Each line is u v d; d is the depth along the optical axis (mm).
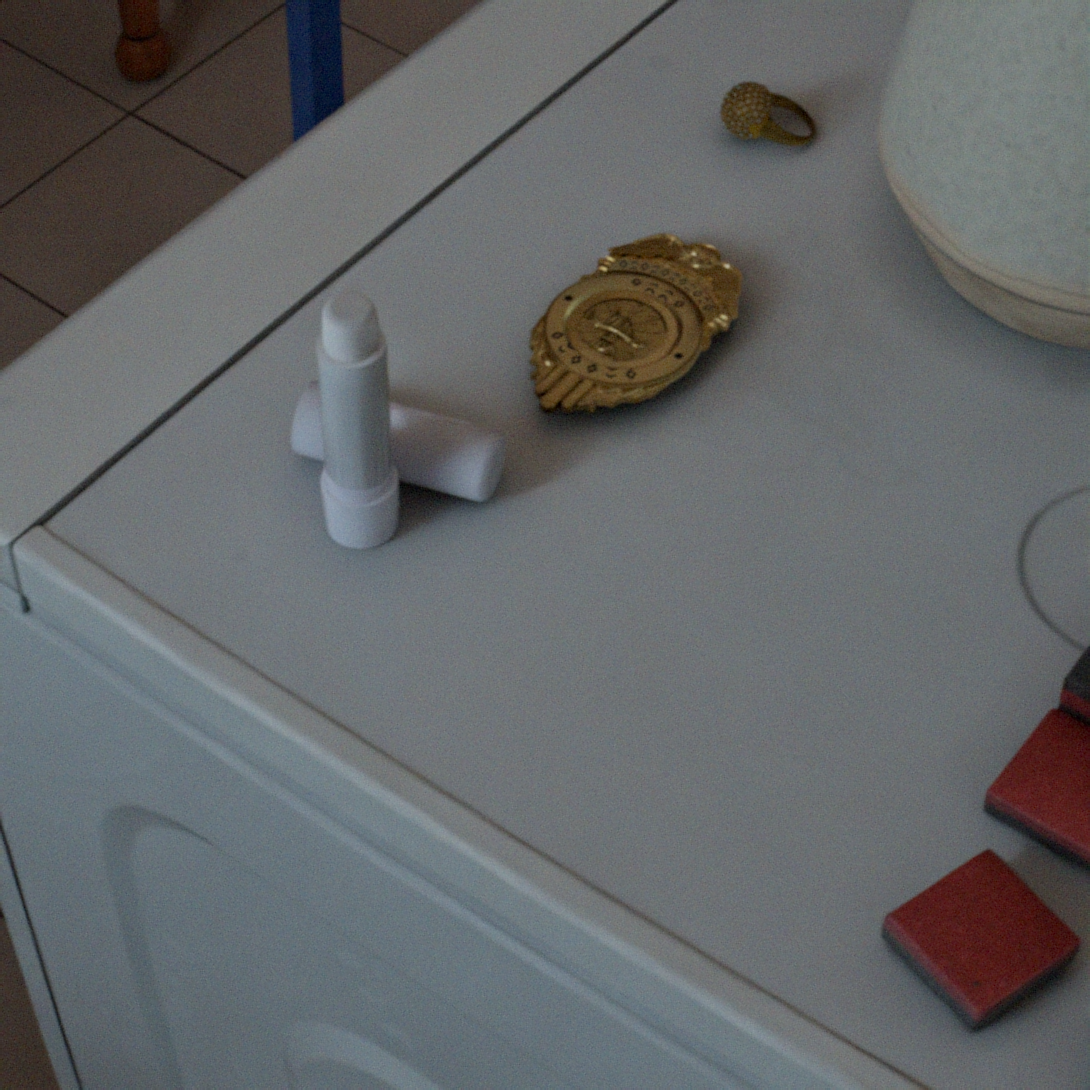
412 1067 657
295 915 640
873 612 621
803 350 686
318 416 621
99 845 681
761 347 684
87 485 621
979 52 643
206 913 675
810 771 583
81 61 2037
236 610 595
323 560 610
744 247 713
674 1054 556
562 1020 578
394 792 561
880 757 588
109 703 618
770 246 715
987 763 591
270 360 657
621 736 583
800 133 753
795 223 723
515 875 550
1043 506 654
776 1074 535
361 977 639
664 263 693
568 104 750
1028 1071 530
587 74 763
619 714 588
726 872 559
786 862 563
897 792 581
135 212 1912
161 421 639
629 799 570
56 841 699
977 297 693
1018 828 574
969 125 653
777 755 585
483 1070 631
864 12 802
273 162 722
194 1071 762
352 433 586
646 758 579
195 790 619
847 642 613
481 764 572
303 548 612
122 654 596
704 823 568
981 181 656
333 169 716
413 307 679
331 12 1650
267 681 579
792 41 786
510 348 672
